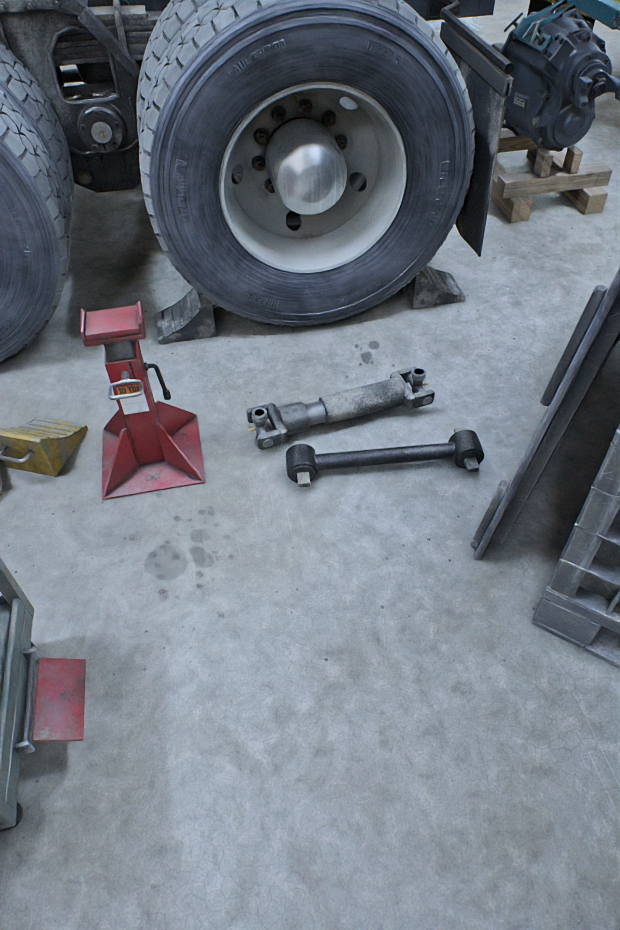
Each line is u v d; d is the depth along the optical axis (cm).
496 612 165.8
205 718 149.6
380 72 184.0
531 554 177.0
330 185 209.1
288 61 177.4
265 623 165.1
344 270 229.6
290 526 184.9
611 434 206.0
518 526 183.3
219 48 172.2
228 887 127.7
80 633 164.3
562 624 156.6
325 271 229.3
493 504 160.5
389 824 134.4
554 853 130.3
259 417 196.6
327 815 135.7
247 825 134.8
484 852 130.7
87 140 231.8
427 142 201.2
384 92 188.8
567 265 270.0
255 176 227.5
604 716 148.0
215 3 176.9
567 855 130.0
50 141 212.7
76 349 240.1
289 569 175.5
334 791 138.8
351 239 230.5
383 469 198.3
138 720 149.6
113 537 183.7
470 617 165.0
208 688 154.2
